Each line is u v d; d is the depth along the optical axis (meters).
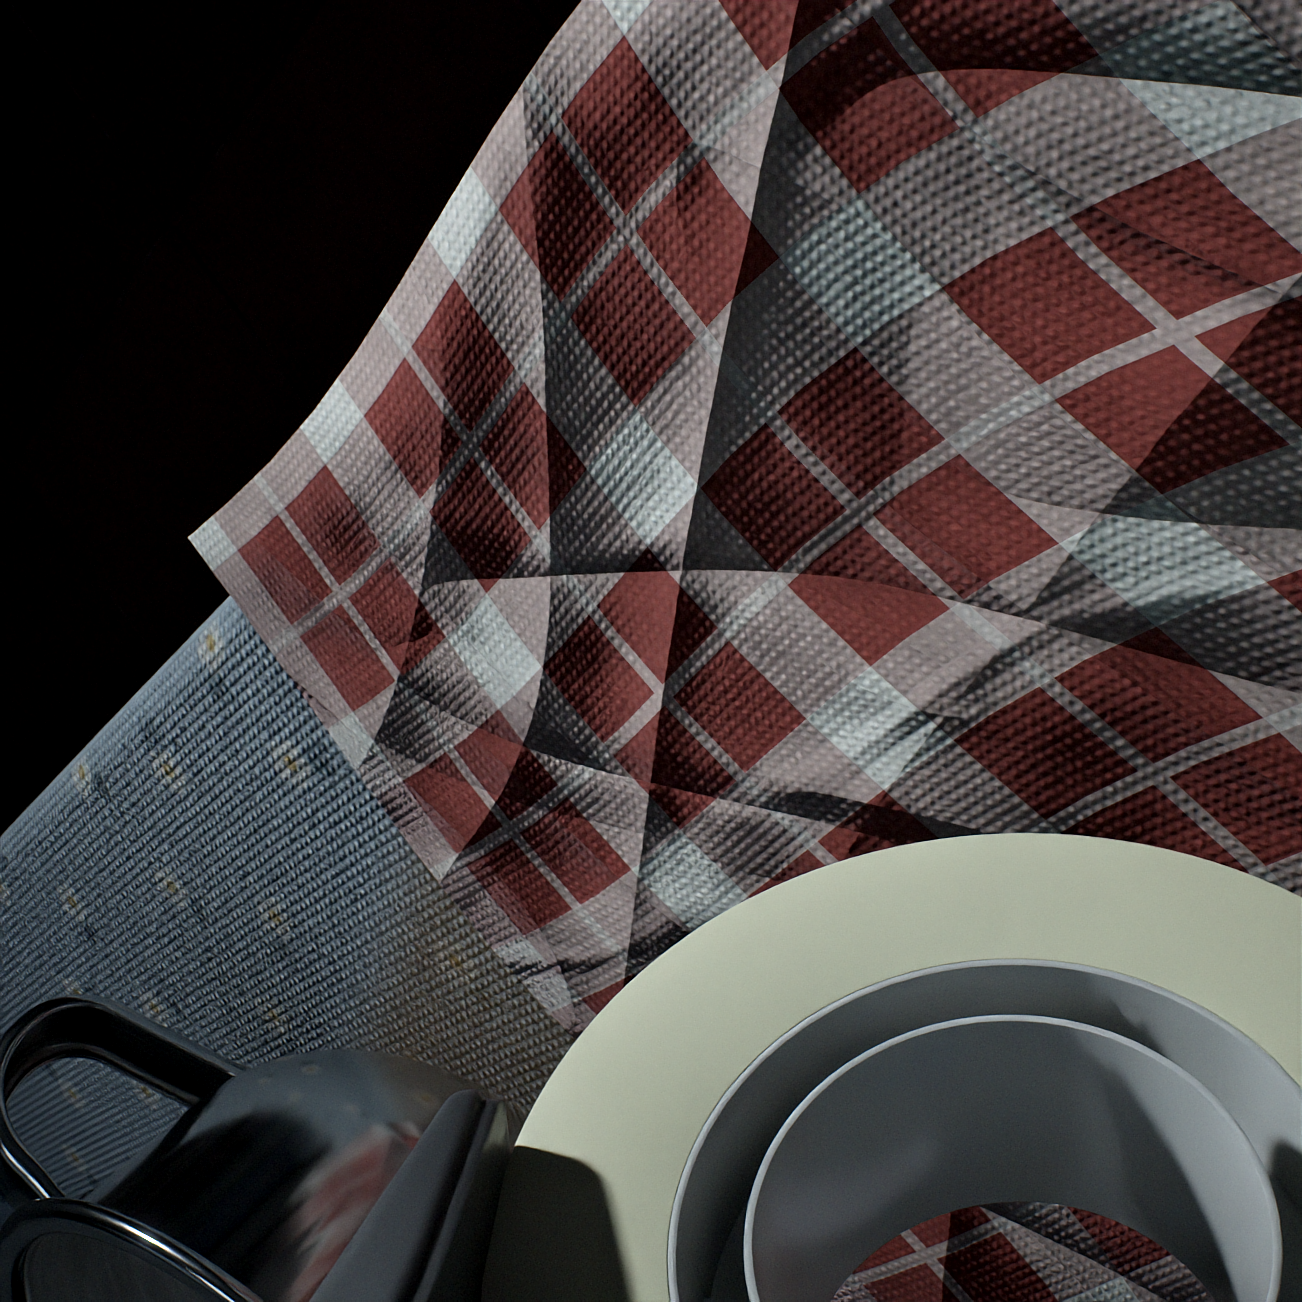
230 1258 0.198
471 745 0.210
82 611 1.870
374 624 0.210
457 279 0.177
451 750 0.213
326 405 0.198
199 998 0.284
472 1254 0.086
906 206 0.145
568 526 0.185
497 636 0.199
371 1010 0.254
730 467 0.169
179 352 1.574
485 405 0.183
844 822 0.182
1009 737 0.164
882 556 0.163
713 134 0.152
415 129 1.294
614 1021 0.100
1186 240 0.133
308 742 0.232
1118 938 0.097
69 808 0.280
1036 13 0.131
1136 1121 0.095
